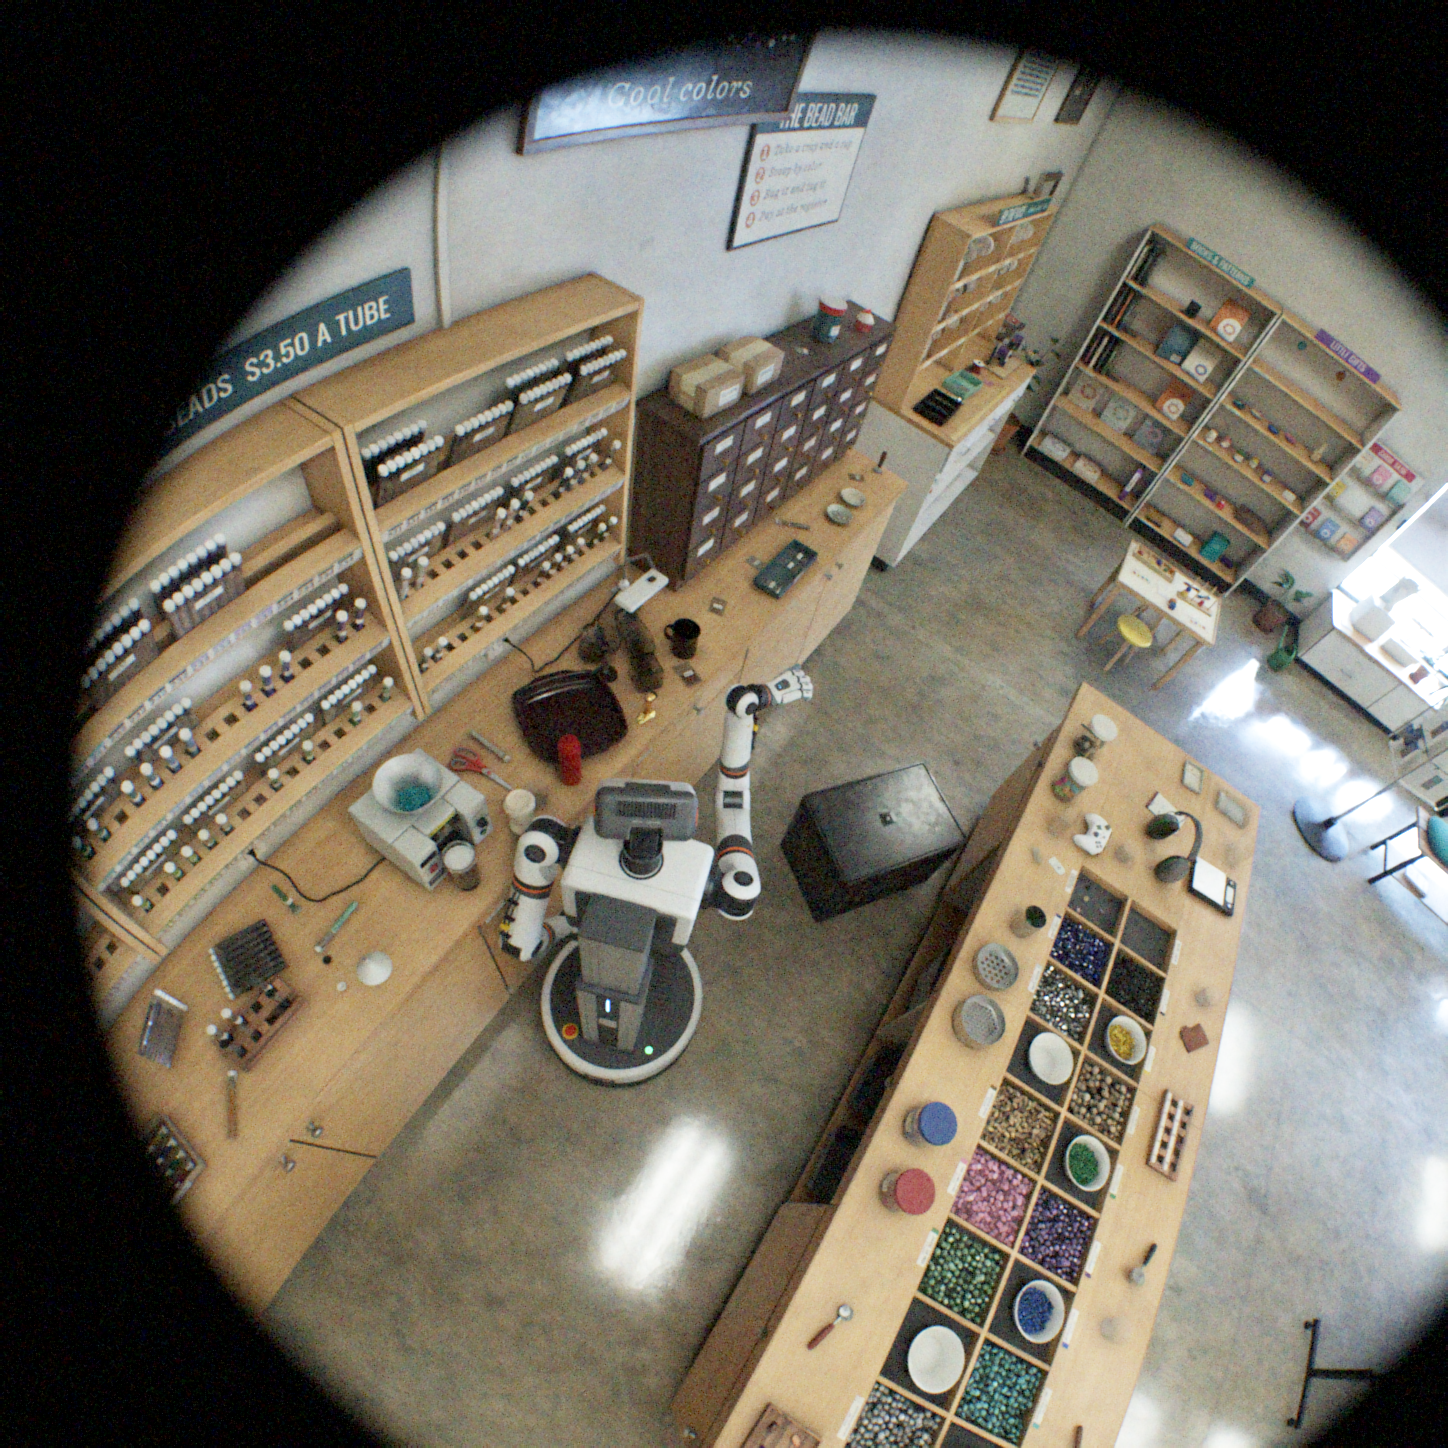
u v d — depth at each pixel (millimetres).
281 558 1011
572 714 1918
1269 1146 2976
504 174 984
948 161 2377
